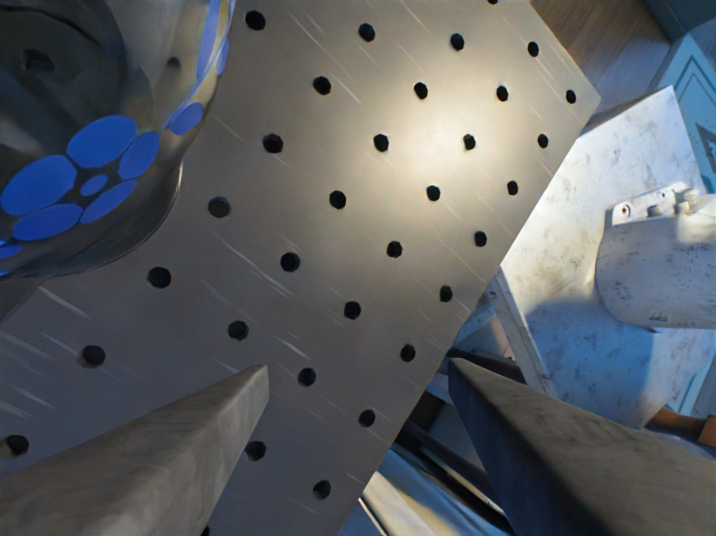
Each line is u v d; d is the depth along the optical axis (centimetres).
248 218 24.9
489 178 31.9
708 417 55.3
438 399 114.9
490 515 101.5
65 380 21.3
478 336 120.3
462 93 31.0
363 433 27.7
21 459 20.7
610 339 52.6
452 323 30.5
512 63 32.8
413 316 29.3
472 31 31.4
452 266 30.6
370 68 28.1
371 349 28.0
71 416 21.4
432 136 29.9
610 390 52.5
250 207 24.9
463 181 31.0
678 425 58.0
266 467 25.2
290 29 26.0
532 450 5.5
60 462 5.5
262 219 25.2
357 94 27.7
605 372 52.2
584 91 35.9
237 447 7.8
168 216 23.2
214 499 6.6
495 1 32.6
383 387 28.3
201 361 23.8
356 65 27.7
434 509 61.1
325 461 26.7
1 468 20.4
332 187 27.0
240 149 24.7
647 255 47.0
